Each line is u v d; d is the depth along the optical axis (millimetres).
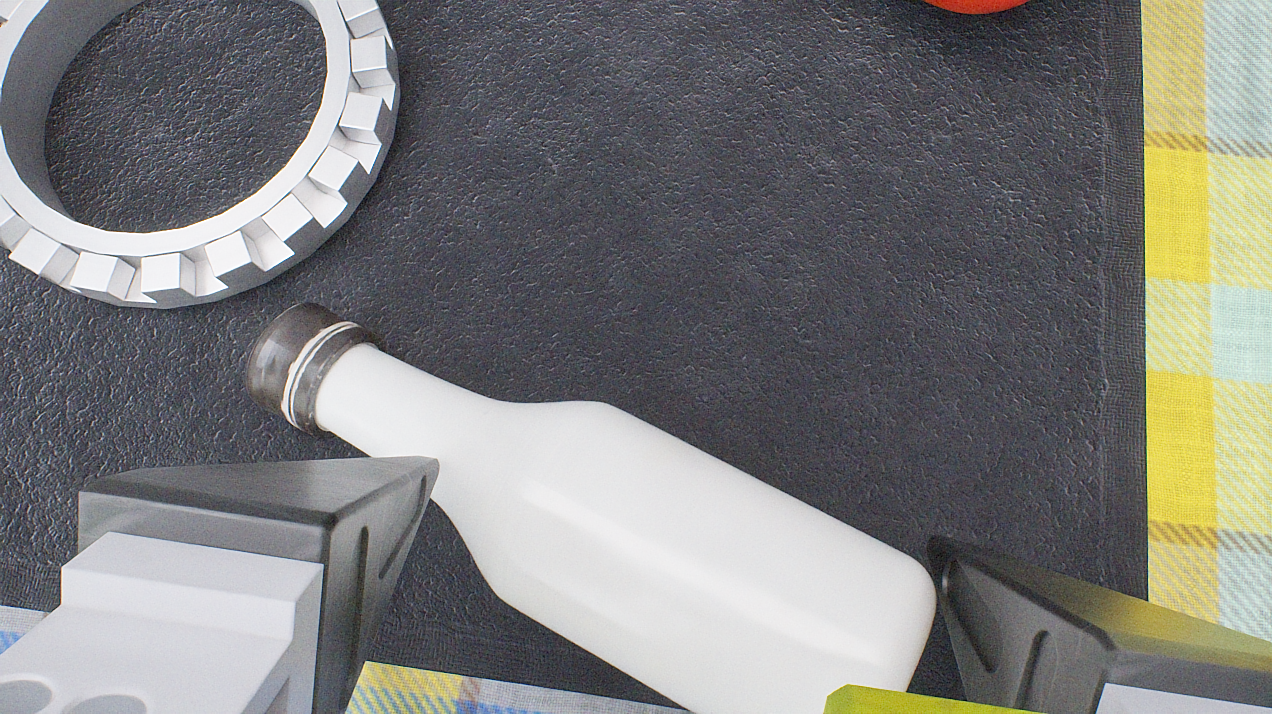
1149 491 185
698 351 194
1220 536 182
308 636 98
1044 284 195
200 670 86
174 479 107
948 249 198
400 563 139
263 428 193
